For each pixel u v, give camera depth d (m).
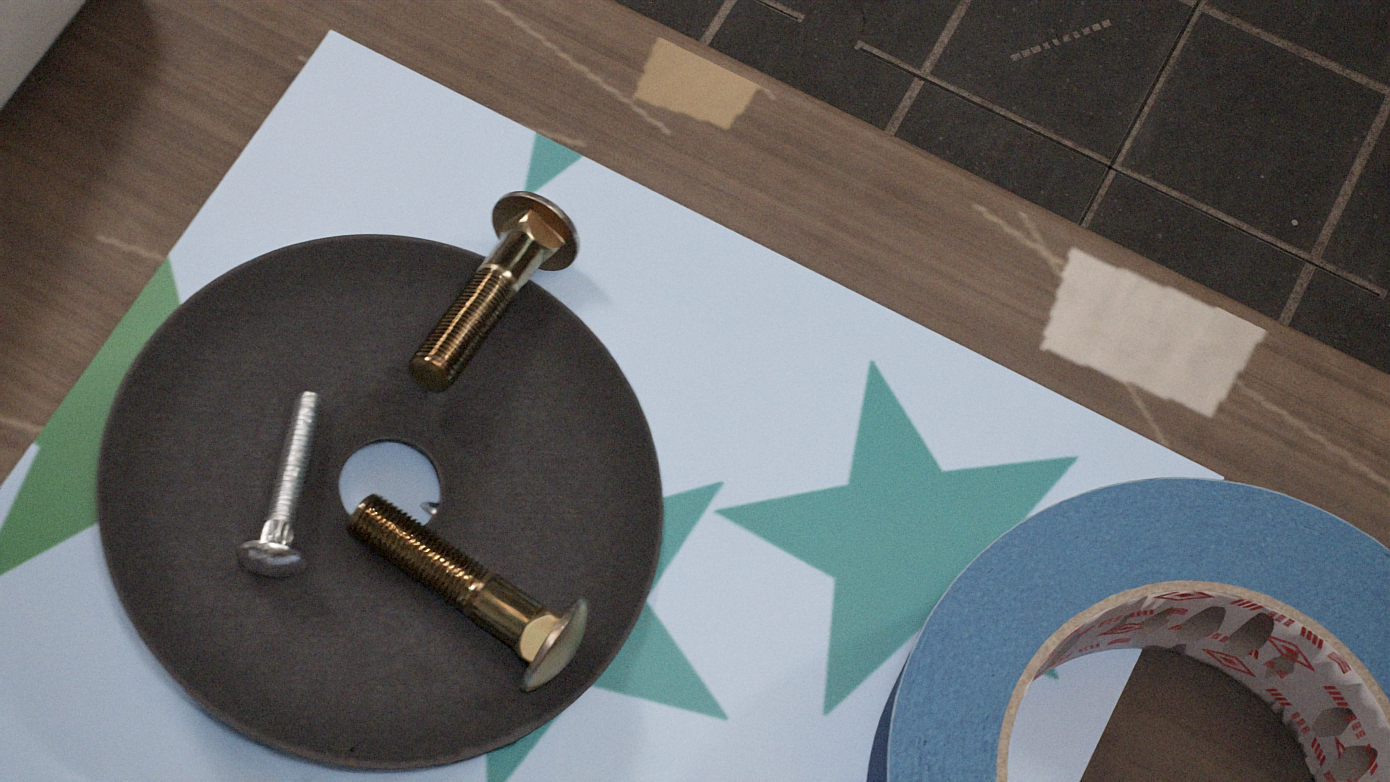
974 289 0.449
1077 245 0.453
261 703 0.385
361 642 0.396
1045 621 0.366
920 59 1.481
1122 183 1.441
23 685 0.414
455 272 0.435
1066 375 0.441
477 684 0.399
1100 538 0.371
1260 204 1.434
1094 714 0.411
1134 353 0.442
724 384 0.439
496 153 0.461
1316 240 1.423
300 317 0.420
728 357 0.441
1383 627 0.365
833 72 1.477
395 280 0.430
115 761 0.408
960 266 0.451
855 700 0.412
